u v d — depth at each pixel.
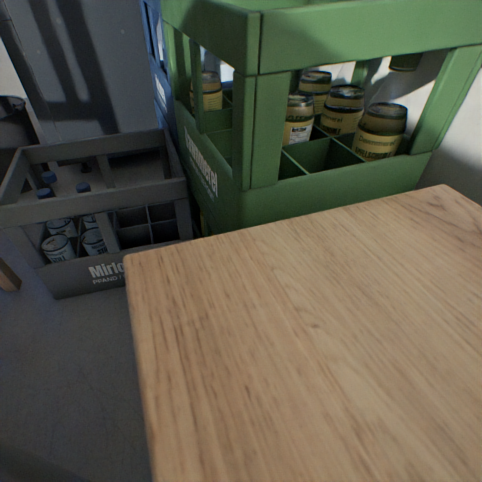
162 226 0.838
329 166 0.495
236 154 0.352
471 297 0.206
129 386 0.641
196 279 0.228
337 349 0.184
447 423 0.154
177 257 0.245
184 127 0.584
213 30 0.323
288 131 0.470
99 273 0.773
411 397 0.163
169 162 0.892
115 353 0.695
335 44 0.284
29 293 0.830
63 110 1.064
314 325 0.196
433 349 0.182
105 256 0.739
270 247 0.249
